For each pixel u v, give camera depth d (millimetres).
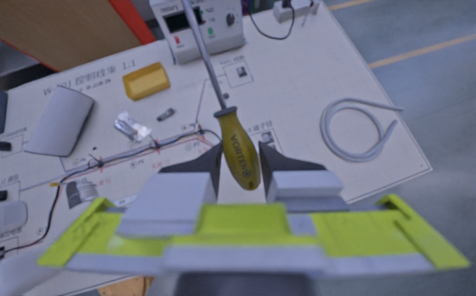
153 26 1605
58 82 452
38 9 746
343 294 951
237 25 386
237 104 406
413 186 1105
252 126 389
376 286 953
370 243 51
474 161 1129
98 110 420
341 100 386
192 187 66
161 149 382
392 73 1366
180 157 375
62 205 355
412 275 957
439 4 1584
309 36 458
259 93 413
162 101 418
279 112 396
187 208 57
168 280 1014
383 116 382
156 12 323
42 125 322
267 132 377
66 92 349
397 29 1501
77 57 1075
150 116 408
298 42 453
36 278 261
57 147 340
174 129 395
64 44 961
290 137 377
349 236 53
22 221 338
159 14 327
